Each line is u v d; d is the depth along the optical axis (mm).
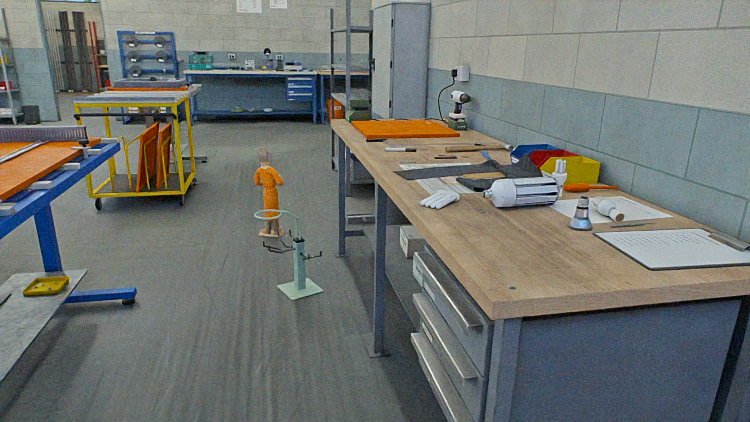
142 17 8475
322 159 6213
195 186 4940
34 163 1801
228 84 9083
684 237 1252
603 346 1106
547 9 2062
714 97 1314
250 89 9187
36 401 1965
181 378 2116
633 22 1588
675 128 1445
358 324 2552
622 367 1137
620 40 1650
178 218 4034
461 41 2972
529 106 2240
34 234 3644
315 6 8987
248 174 5432
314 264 3239
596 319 1078
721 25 1284
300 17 8991
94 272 3066
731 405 1225
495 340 1018
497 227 1309
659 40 1487
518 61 2318
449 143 2435
